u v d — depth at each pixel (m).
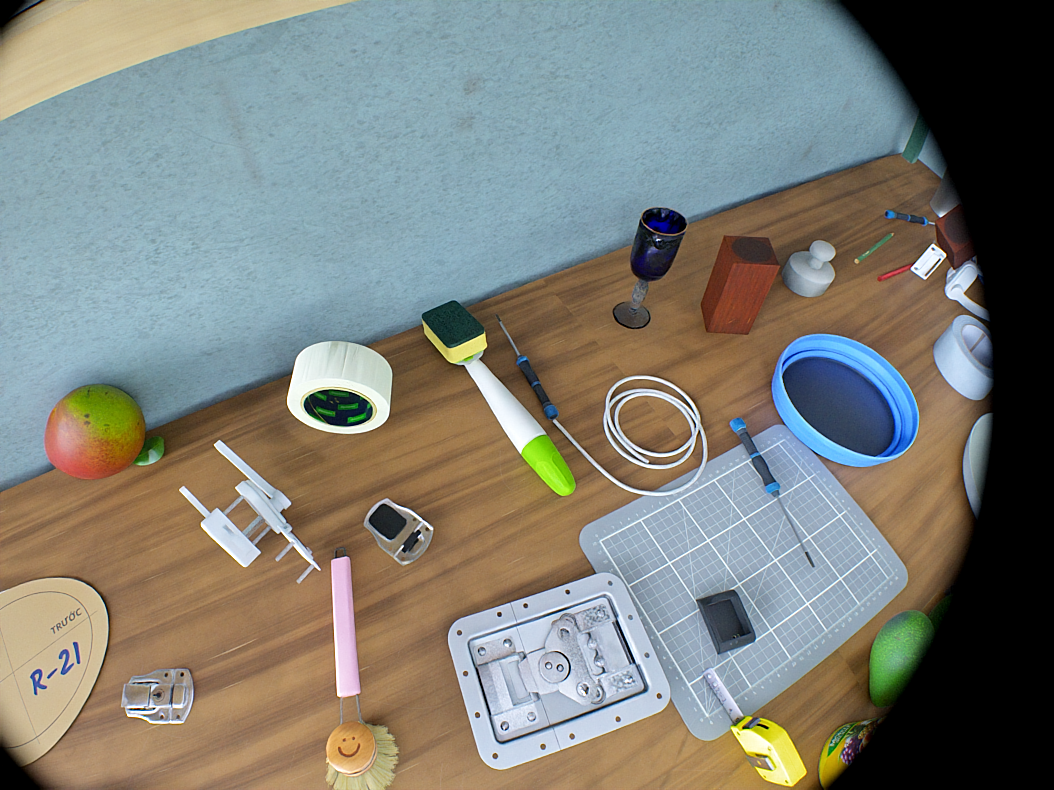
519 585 0.469
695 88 0.580
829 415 0.537
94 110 0.349
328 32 0.382
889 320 0.620
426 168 0.521
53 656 0.449
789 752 0.319
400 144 0.488
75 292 0.453
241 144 0.423
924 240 0.715
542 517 0.507
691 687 0.400
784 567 0.450
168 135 0.390
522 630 0.443
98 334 0.499
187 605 0.479
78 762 0.391
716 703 0.390
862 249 0.707
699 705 0.391
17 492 0.568
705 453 0.527
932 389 0.550
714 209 0.794
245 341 0.595
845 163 0.857
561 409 0.581
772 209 0.774
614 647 0.422
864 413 0.535
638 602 0.447
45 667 0.442
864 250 0.705
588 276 0.707
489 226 0.621
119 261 0.452
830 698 0.378
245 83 0.386
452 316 0.620
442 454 0.558
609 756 0.379
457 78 0.458
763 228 0.746
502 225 0.629
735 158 0.715
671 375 0.596
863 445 0.513
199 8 0.116
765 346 0.611
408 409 0.597
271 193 0.470
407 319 0.687
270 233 0.502
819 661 0.396
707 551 0.468
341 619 0.443
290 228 0.508
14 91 0.109
